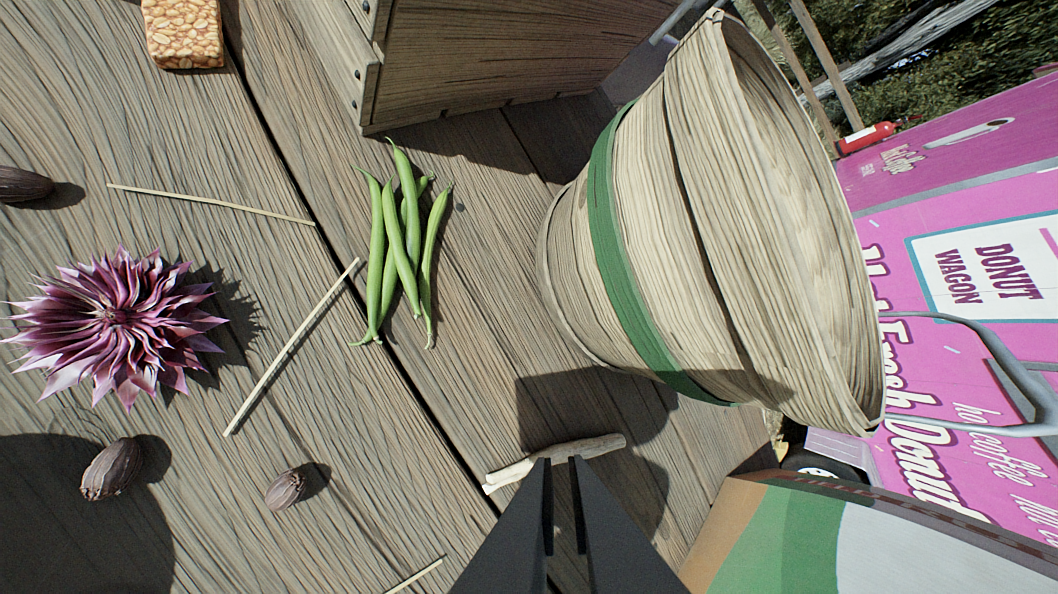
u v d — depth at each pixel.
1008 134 1.222
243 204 0.177
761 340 0.103
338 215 0.204
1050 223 1.013
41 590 0.106
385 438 0.188
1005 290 1.122
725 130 0.095
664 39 1.093
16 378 0.113
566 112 0.346
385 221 0.206
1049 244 1.031
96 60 0.149
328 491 0.166
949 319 0.159
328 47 0.188
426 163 0.244
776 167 0.239
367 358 0.194
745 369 0.124
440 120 0.260
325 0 0.161
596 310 0.197
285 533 0.150
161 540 0.123
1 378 0.112
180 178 0.161
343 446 0.176
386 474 0.183
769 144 0.233
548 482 0.079
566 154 0.328
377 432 0.187
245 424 0.154
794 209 0.241
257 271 0.174
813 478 0.336
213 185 0.170
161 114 0.161
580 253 0.198
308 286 0.186
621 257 0.154
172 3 0.162
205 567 0.128
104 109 0.146
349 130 0.220
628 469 0.274
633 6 0.224
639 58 1.172
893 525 0.208
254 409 0.158
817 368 0.089
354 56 0.166
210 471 0.141
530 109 0.318
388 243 0.216
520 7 0.174
